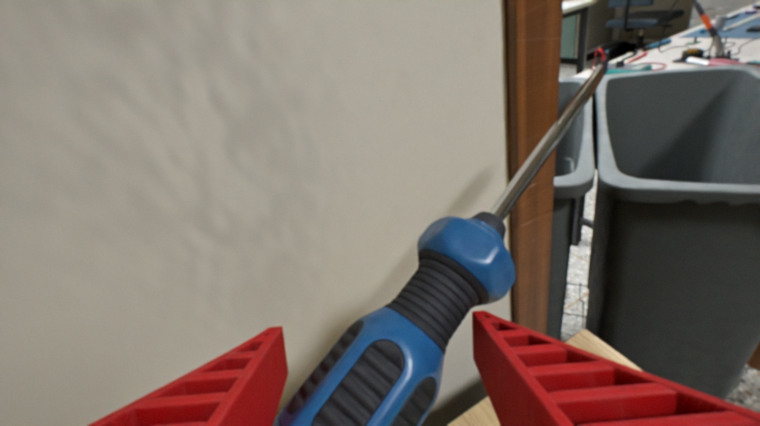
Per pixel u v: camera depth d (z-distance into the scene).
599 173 0.504
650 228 0.504
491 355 0.094
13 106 0.123
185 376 0.083
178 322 0.180
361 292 0.229
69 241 0.145
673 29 3.501
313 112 0.170
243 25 0.144
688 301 0.542
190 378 0.083
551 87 0.224
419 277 0.111
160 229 0.159
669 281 0.536
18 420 0.163
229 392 0.075
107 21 0.125
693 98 0.782
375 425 0.087
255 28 0.146
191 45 0.139
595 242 0.738
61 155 0.134
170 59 0.137
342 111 0.177
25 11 0.115
